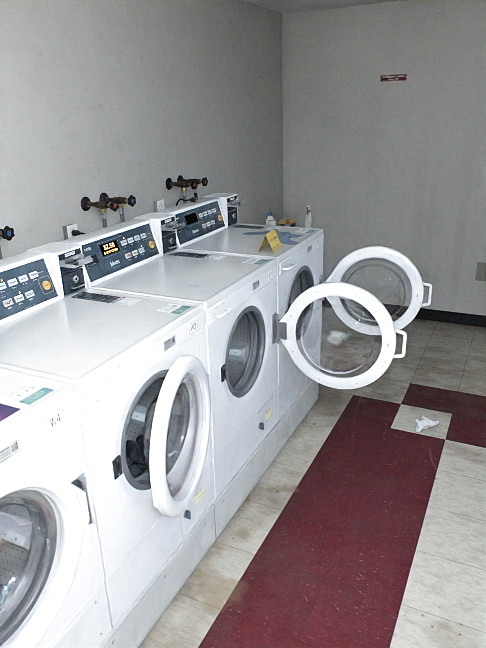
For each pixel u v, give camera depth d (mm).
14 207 2387
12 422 1311
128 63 2919
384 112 4428
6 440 1297
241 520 2580
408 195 4562
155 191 3286
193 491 1940
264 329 2614
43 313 2016
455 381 3781
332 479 2840
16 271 2008
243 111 4141
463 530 2478
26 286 2034
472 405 3480
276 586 2221
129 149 3021
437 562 2312
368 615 2084
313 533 2488
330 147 4706
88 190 2779
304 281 3198
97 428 1593
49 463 1436
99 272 2361
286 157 4902
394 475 2855
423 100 4277
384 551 2377
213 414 2249
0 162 2293
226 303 2207
